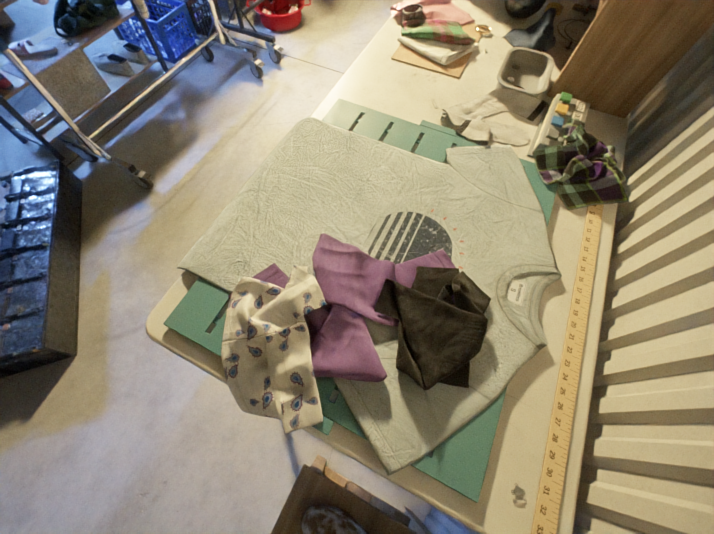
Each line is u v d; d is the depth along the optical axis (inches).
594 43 29.23
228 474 43.27
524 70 36.32
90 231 61.14
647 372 18.95
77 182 64.85
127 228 61.44
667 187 24.89
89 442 45.01
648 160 28.98
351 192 27.71
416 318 21.65
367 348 20.68
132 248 59.42
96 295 55.14
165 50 81.97
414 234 25.74
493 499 18.28
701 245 19.40
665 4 25.41
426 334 21.16
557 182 27.84
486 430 19.51
